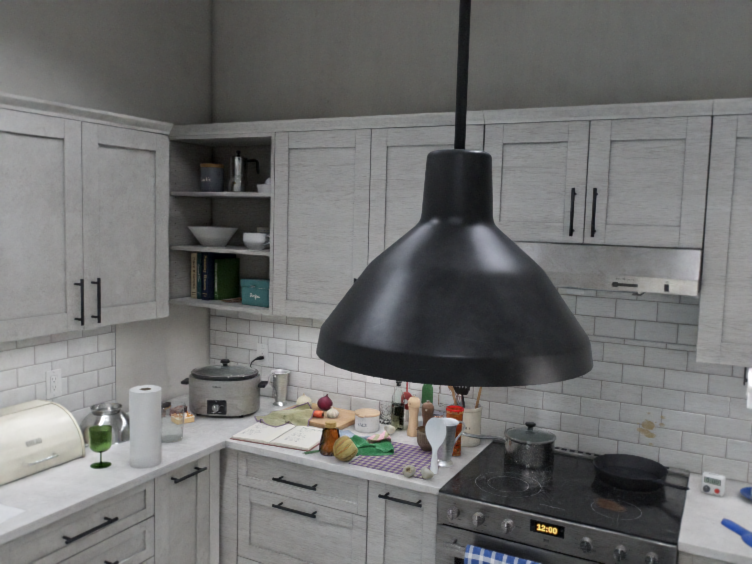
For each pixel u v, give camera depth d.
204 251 3.200
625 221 2.327
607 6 2.609
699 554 1.997
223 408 3.072
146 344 3.235
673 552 2.007
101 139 2.530
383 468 2.535
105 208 2.577
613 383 2.689
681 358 2.569
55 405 2.610
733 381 2.493
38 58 2.641
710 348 2.227
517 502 2.266
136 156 2.693
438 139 2.611
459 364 0.526
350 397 3.254
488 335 0.537
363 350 0.557
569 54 2.686
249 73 3.401
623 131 2.303
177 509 2.633
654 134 2.259
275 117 3.347
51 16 2.678
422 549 2.450
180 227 3.354
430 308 0.552
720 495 2.352
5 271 2.238
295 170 2.930
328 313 2.894
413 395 2.915
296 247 2.955
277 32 3.307
